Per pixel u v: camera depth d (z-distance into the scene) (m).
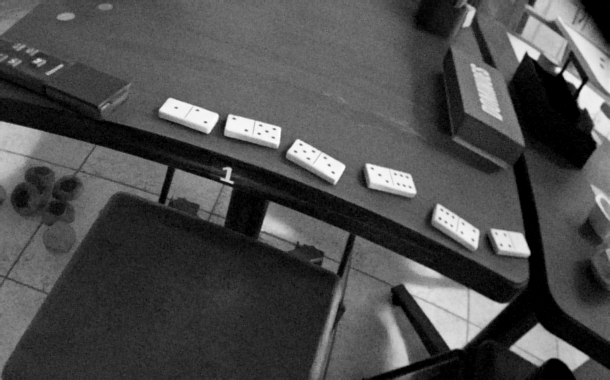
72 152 1.443
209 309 0.659
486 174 0.404
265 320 0.651
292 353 0.628
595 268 0.333
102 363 0.625
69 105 0.423
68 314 0.657
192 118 0.409
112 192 1.364
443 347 1.066
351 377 1.103
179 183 1.379
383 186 0.378
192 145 0.405
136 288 0.675
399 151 0.410
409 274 1.239
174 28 0.502
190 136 0.408
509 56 0.560
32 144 1.465
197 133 0.410
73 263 0.697
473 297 1.206
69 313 0.658
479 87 0.417
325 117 0.428
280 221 1.316
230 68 0.462
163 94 0.437
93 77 0.422
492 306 1.192
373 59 0.491
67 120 0.433
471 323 1.168
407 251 0.381
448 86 0.453
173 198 1.314
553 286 0.340
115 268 0.690
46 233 1.264
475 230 0.357
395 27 0.546
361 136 0.417
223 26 0.507
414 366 0.837
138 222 0.727
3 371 0.629
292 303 0.662
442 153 0.413
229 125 0.405
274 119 0.422
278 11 0.536
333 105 0.438
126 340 0.639
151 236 0.715
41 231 1.303
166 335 0.642
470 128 0.399
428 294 1.209
